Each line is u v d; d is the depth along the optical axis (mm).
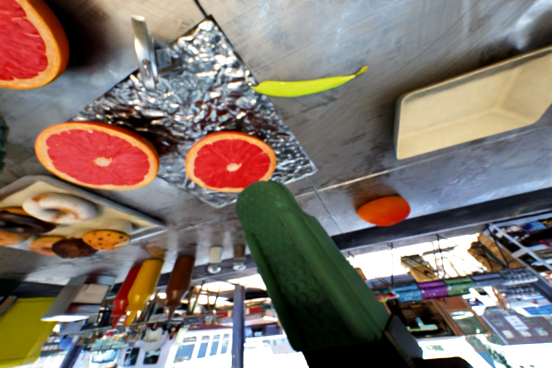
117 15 156
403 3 164
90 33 163
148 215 401
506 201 2259
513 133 298
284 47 183
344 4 162
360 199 420
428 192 420
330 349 53
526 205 2396
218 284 4534
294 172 329
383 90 225
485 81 225
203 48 178
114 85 197
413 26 178
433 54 198
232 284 4580
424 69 210
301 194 385
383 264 4294
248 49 182
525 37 193
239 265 510
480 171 373
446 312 5328
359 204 437
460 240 3338
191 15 159
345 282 54
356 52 191
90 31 162
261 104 226
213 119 237
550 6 174
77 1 148
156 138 252
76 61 178
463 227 2836
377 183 376
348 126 262
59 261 560
